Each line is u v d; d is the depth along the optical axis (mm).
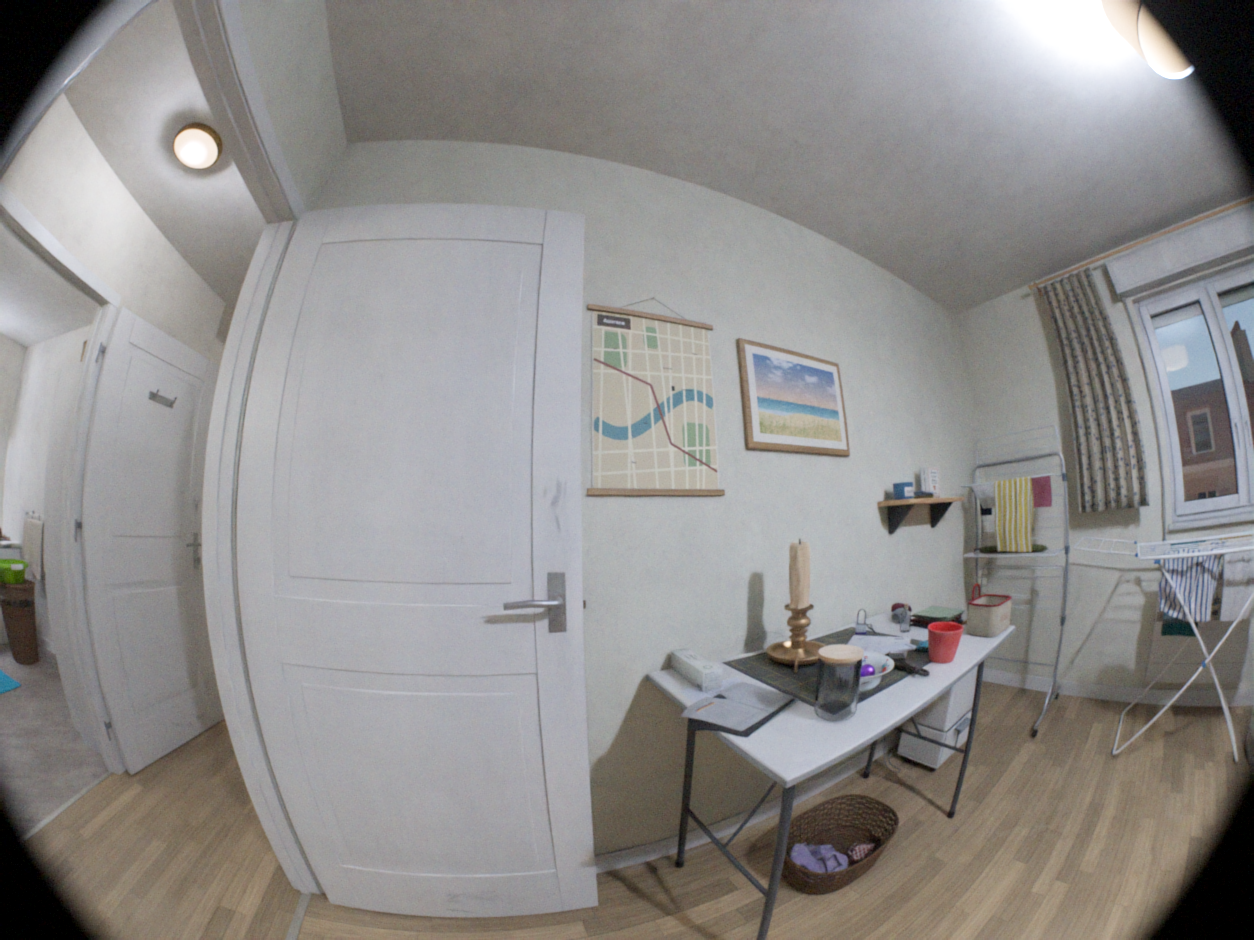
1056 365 1377
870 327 1612
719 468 1222
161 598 1009
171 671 963
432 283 848
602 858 935
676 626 1120
